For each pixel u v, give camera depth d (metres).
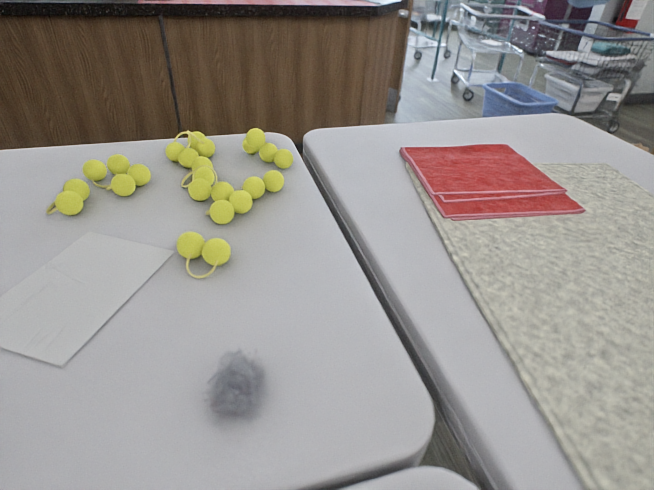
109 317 0.382
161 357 0.351
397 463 0.296
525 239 0.508
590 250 0.496
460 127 0.814
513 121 0.855
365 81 1.873
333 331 0.383
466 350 0.372
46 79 1.519
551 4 4.901
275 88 1.769
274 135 0.741
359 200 0.573
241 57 1.659
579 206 0.566
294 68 1.742
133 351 0.355
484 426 0.315
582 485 0.283
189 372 0.341
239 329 0.380
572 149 0.751
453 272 0.458
